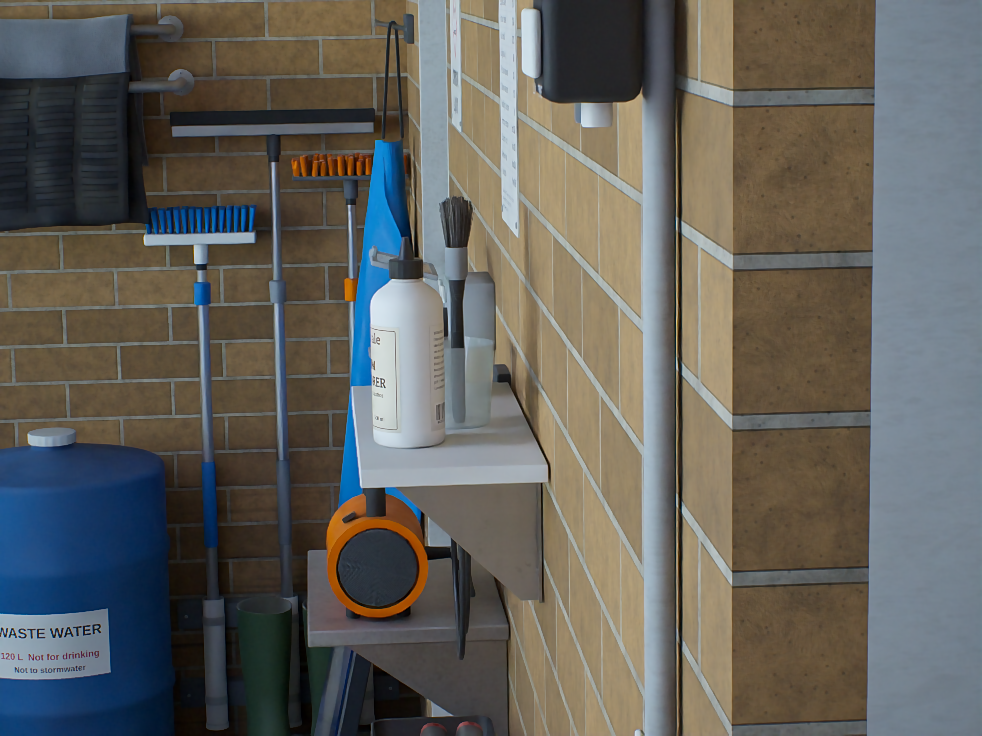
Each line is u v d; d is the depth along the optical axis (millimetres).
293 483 5533
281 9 5354
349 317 5396
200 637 5576
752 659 1290
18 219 5152
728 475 1284
